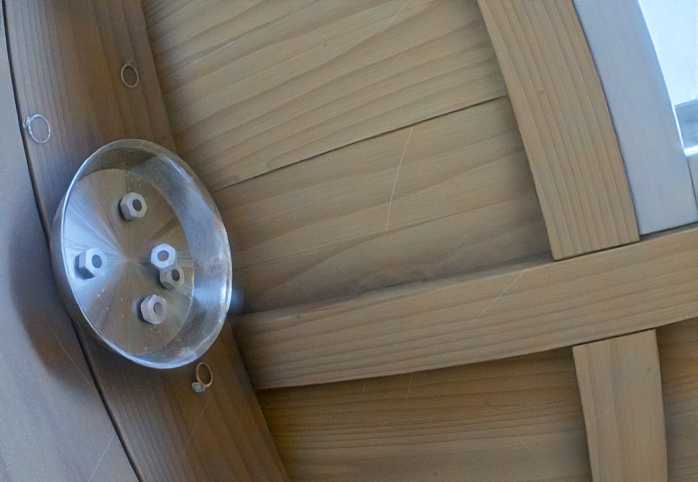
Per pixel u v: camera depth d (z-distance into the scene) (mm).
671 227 315
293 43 421
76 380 297
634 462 340
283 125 439
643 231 323
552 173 329
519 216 382
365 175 422
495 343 365
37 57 312
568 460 402
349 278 445
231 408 419
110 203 342
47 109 317
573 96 314
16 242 280
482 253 399
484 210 392
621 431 340
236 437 414
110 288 327
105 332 314
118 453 309
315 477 505
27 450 250
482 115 378
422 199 408
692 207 306
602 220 322
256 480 420
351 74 408
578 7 310
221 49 447
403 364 395
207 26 450
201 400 391
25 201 291
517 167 376
